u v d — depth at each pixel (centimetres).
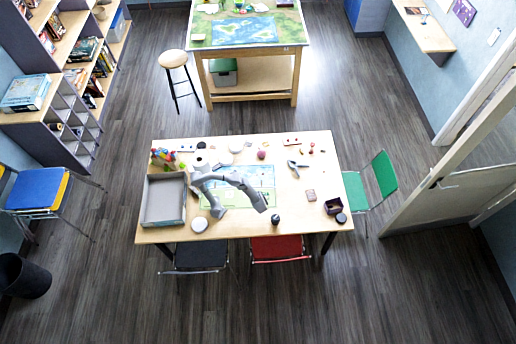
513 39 219.4
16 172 246.1
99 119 348.9
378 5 402.7
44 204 228.1
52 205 235.6
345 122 351.6
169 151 235.6
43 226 281.7
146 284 252.4
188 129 347.2
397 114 358.3
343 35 448.0
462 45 275.6
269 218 203.7
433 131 330.6
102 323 235.9
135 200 296.6
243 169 225.5
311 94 377.9
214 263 216.8
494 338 228.1
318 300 244.8
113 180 309.6
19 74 270.4
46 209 226.9
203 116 358.3
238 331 232.7
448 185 196.5
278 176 222.2
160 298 246.2
